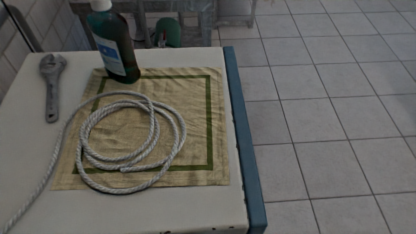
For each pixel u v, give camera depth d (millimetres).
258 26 2059
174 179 472
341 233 1135
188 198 453
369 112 1551
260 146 1393
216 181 472
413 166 1339
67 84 611
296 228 1144
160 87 610
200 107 576
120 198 451
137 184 465
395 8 2264
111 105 553
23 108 566
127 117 555
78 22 1227
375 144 1415
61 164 486
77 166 477
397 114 1545
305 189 1253
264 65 1783
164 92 601
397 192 1255
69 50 1125
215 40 1939
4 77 735
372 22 2124
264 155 1360
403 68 1793
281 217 1171
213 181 472
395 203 1220
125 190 450
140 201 448
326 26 2077
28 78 621
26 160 491
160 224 426
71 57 669
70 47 1135
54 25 1014
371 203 1218
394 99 1617
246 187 468
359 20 2138
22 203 442
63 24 1084
